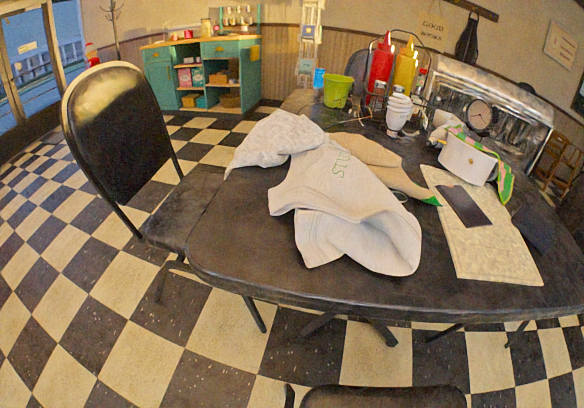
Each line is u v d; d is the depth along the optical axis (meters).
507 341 0.686
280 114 0.450
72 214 1.198
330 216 0.236
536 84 1.582
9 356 0.431
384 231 0.247
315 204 0.242
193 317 0.848
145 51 1.960
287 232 0.267
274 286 0.214
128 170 0.573
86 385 0.520
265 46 2.289
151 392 0.585
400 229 0.212
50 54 1.917
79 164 0.426
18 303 0.648
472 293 0.205
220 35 2.040
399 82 0.552
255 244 0.251
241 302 0.926
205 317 0.856
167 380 0.634
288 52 2.290
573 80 1.269
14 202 1.202
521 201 0.353
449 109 0.964
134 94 0.564
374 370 0.720
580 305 0.160
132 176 0.590
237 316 0.876
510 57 1.558
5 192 1.284
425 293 0.210
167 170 1.629
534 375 0.544
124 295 0.866
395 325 0.862
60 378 0.492
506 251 0.246
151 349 0.713
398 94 0.427
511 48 1.490
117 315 0.787
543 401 0.422
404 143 0.483
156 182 1.511
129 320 0.783
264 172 0.356
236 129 2.212
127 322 0.774
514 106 0.753
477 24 1.470
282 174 0.354
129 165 0.575
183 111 2.465
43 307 0.695
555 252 0.244
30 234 1.002
